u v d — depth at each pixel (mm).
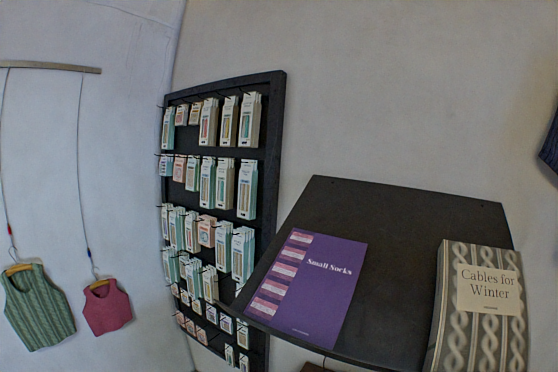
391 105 604
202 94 924
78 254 741
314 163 752
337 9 617
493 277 300
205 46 925
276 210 837
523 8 276
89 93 691
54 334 512
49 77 494
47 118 541
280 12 719
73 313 680
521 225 437
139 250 1069
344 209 601
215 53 899
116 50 738
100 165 821
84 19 526
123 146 916
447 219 489
